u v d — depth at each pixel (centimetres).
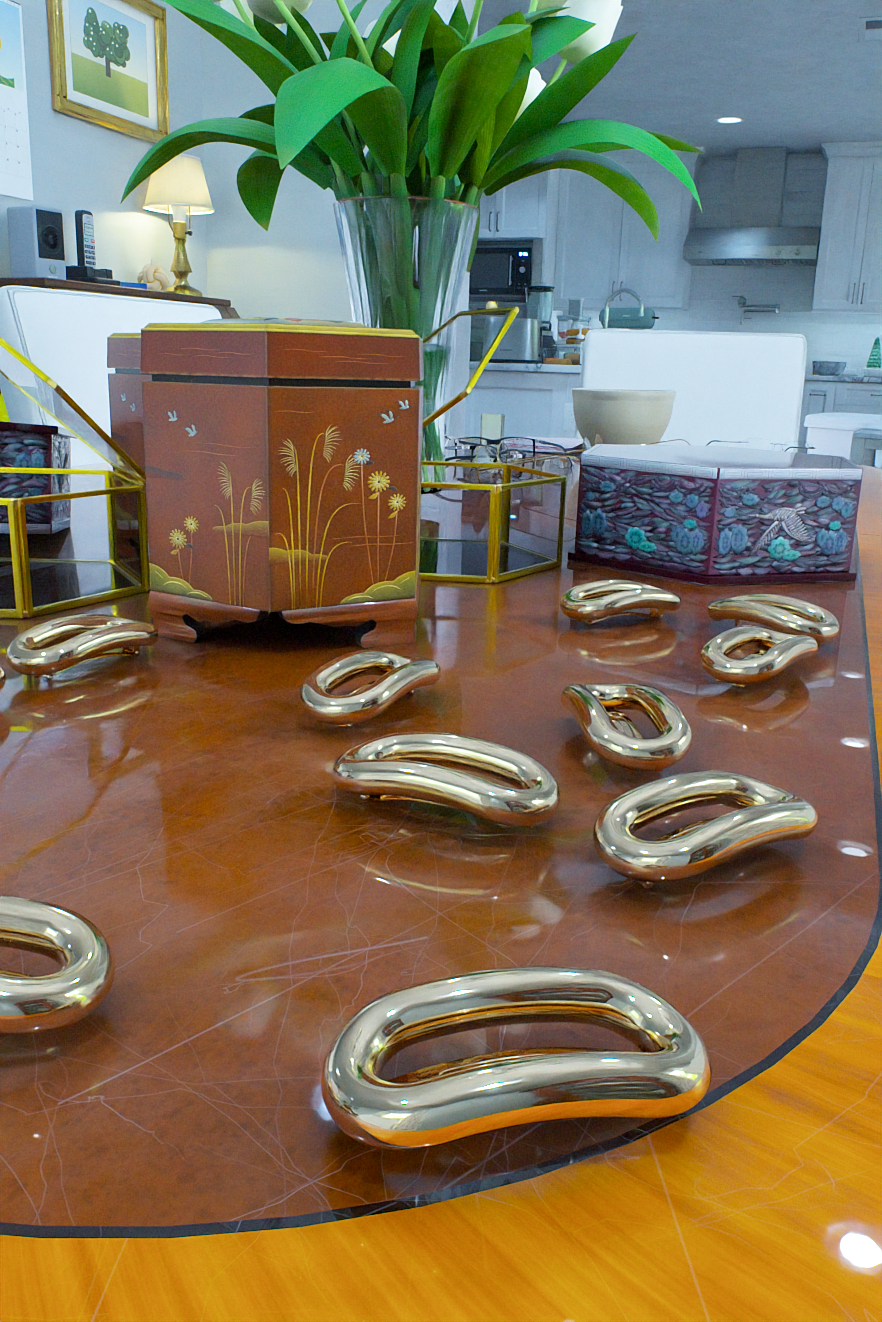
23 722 38.9
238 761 35.8
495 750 32.1
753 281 769.2
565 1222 16.8
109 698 42.0
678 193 744.1
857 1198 17.4
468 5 280.2
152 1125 18.6
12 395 136.0
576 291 786.4
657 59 526.2
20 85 241.2
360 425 47.5
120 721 39.4
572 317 568.3
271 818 31.4
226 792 33.2
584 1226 16.7
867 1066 20.8
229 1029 21.4
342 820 31.4
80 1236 16.2
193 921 25.5
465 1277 15.7
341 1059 18.3
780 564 69.3
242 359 45.2
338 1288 15.4
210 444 47.1
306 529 47.4
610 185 98.6
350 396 46.9
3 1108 18.9
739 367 216.3
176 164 277.1
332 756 36.5
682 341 219.6
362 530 48.9
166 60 285.9
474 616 57.6
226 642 50.8
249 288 318.7
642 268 765.5
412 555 50.6
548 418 447.3
